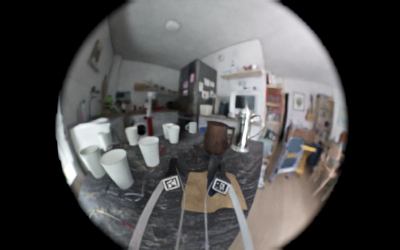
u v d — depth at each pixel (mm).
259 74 958
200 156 388
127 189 131
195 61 1177
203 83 1388
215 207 117
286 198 411
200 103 1439
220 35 947
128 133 364
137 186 157
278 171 688
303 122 1424
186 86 1434
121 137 899
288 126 1835
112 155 145
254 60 987
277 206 378
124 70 1346
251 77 1124
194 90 1281
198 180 234
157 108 2090
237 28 681
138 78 1762
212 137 354
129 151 325
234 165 317
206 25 722
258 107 769
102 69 564
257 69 859
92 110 525
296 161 644
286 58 861
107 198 66
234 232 65
